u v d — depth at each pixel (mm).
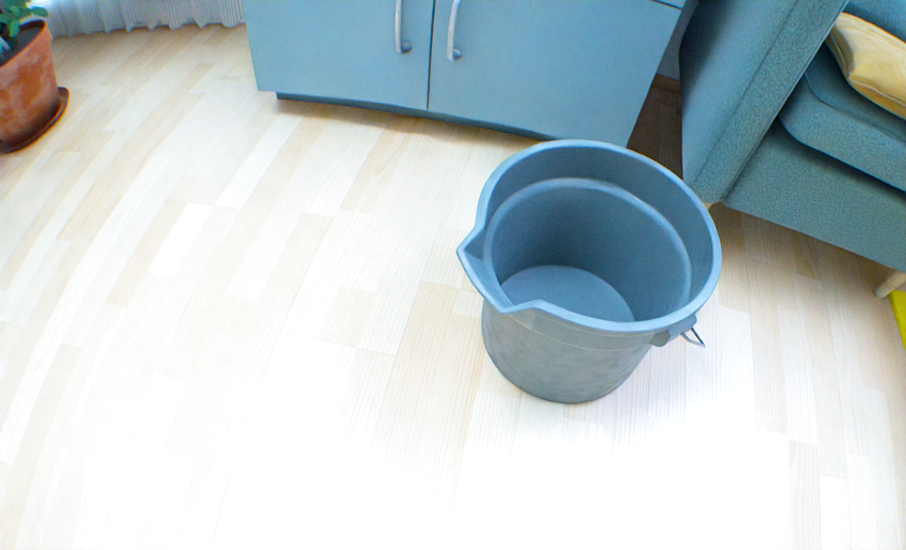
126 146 740
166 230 695
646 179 682
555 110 861
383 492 633
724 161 732
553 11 683
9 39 510
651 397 802
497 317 646
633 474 738
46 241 600
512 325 622
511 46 745
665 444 772
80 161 690
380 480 639
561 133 908
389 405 687
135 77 828
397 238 811
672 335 564
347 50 739
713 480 766
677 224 694
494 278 595
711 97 726
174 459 557
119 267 638
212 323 657
